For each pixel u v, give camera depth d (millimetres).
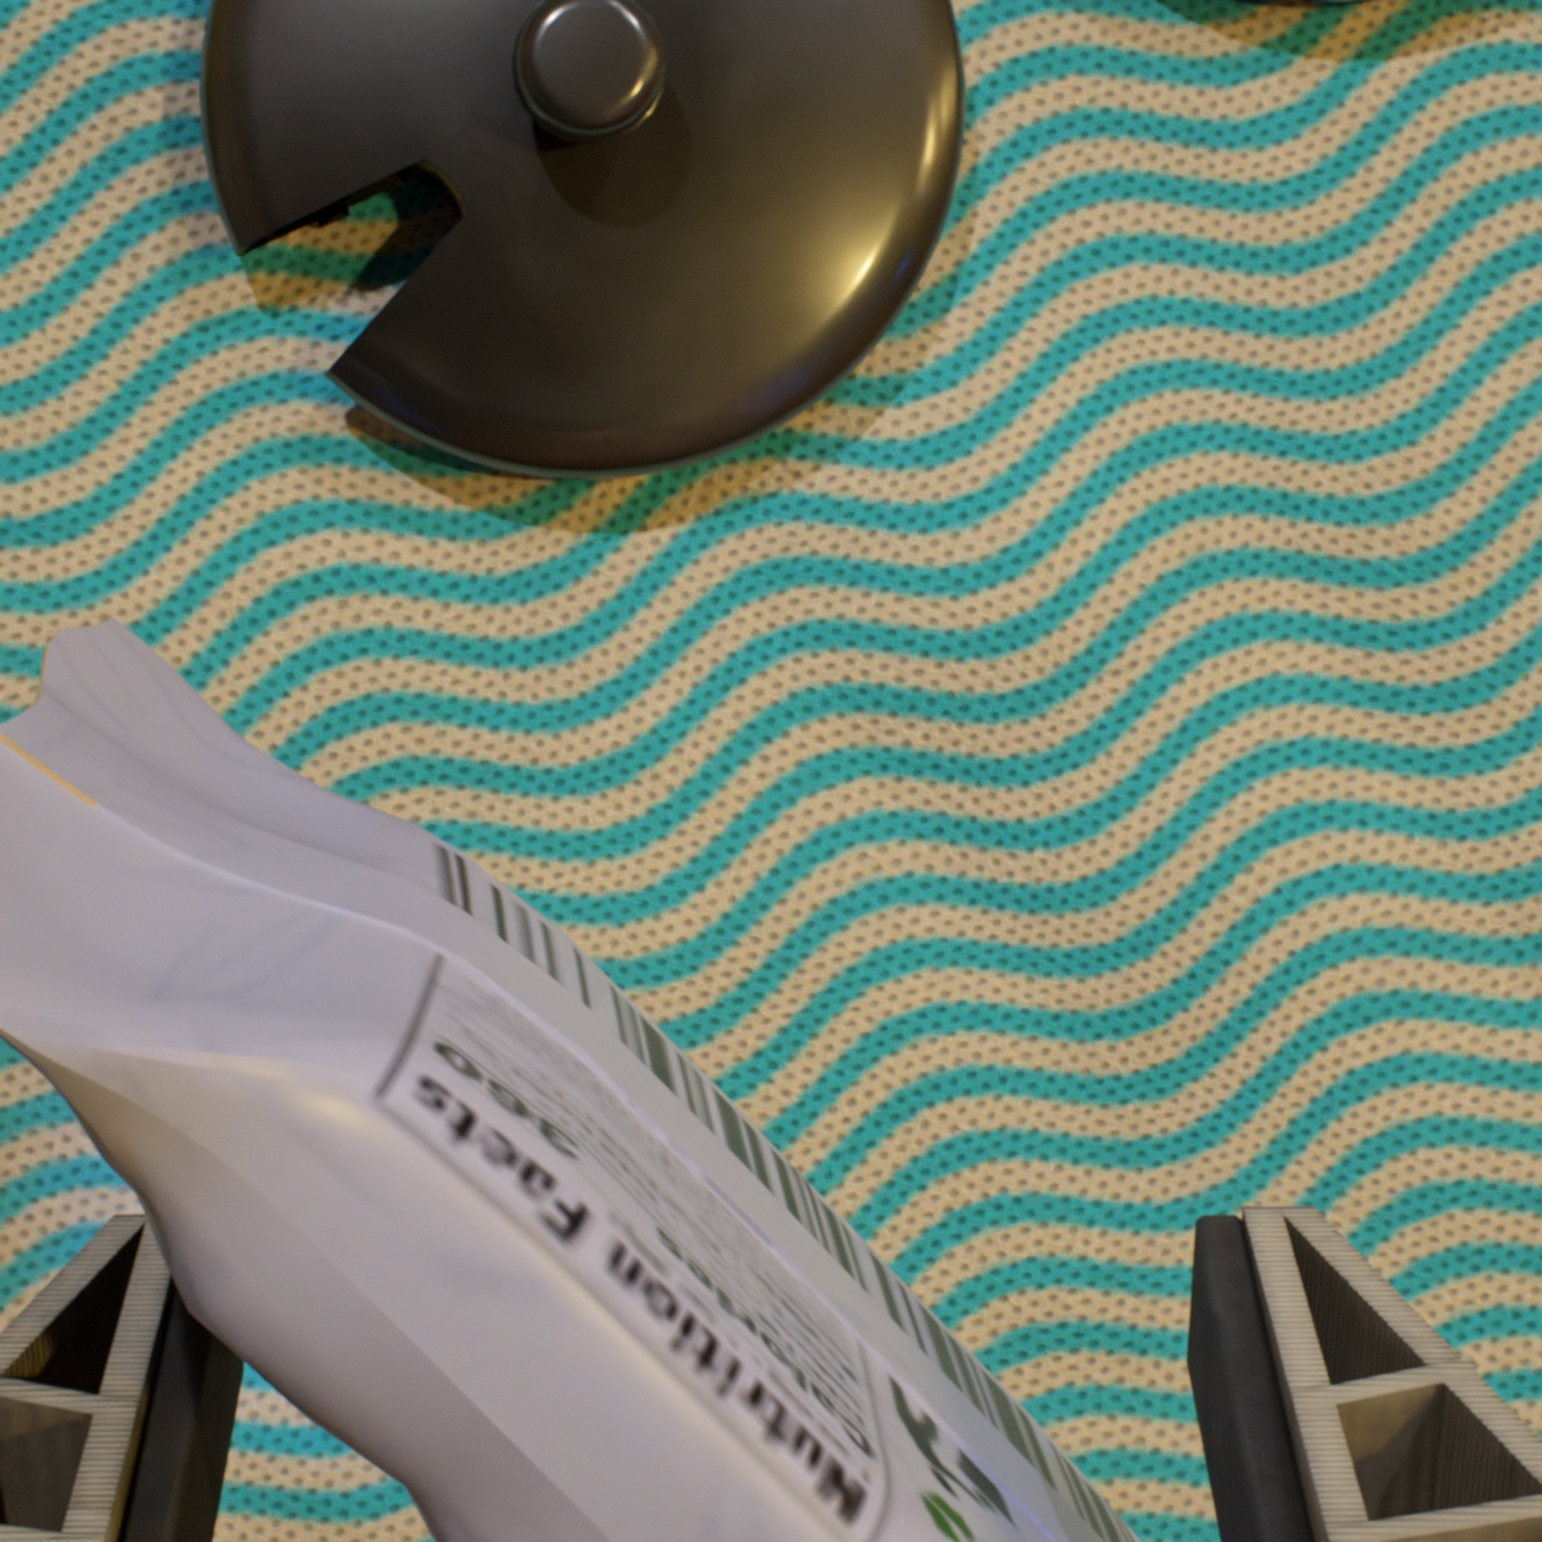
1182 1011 347
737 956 344
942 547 347
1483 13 353
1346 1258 155
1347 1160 348
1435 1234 348
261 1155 129
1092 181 350
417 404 335
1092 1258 345
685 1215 142
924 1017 345
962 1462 151
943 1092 345
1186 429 349
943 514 347
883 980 345
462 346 335
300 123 334
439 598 343
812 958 345
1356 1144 348
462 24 334
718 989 344
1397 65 352
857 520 347
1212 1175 347
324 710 342
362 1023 133
